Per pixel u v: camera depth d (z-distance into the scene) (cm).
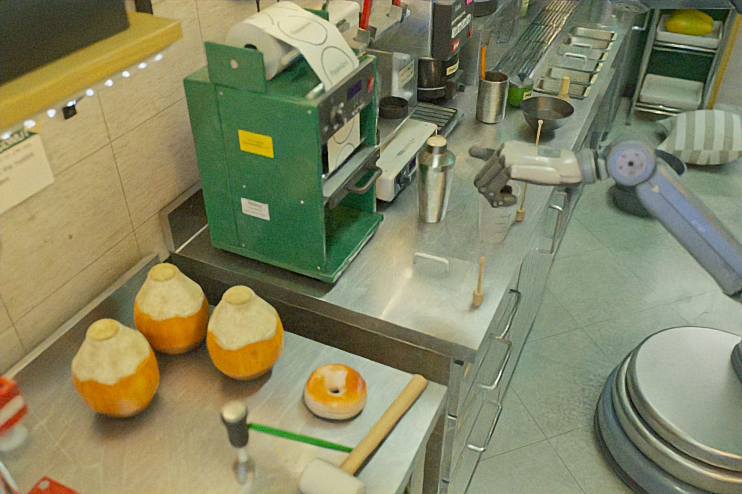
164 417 115.4
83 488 104.4
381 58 175.4
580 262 286.8
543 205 159.7
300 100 113.3
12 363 114.7
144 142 130.5
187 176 145.7
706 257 113.3
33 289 114.7
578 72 224.5
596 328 254.3
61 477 106.0
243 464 103.0
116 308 129.0
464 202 160.8
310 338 140.8
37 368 114.4
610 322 256.9
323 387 115.5
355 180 131.4
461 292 134.3
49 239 115.1
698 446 179.3
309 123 114.0
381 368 124.5
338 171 131.1
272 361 119.7
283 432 101.2
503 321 165.7
